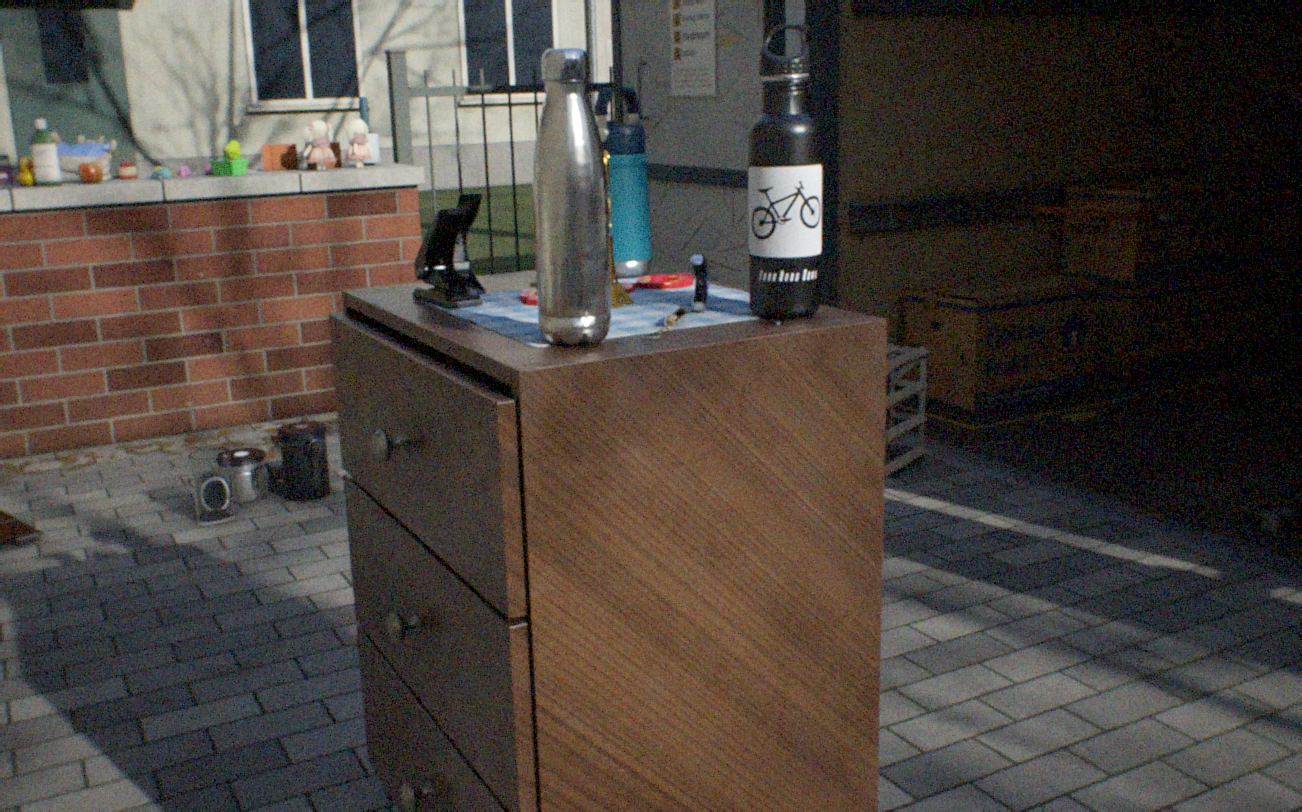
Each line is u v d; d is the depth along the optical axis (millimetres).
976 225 4412
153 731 2155
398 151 4599
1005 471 3425
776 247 1238
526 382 1070
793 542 1244
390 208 4290
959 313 4004
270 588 2773
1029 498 3213
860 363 1240
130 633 2559
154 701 2263
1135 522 3006
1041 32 4380
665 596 1183
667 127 4629
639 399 1127
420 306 1406
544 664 1134
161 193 3905
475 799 1275
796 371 1204
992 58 4298
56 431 3923
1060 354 4154
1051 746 2017
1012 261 4527
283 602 2693
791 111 1219
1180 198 4347
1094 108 4571
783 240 1235
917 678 2261
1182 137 4821
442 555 1261
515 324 1273
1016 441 3718
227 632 2549
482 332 1240
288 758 2053
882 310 4285
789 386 1204
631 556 1156
